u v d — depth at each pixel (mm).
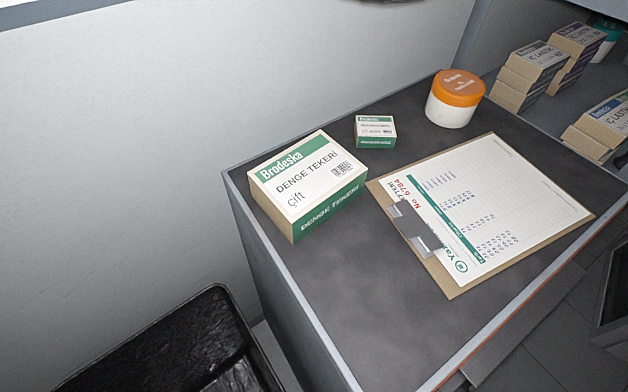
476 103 663
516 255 509
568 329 1313
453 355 424
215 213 716
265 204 543
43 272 553
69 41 368
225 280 940
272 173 540
